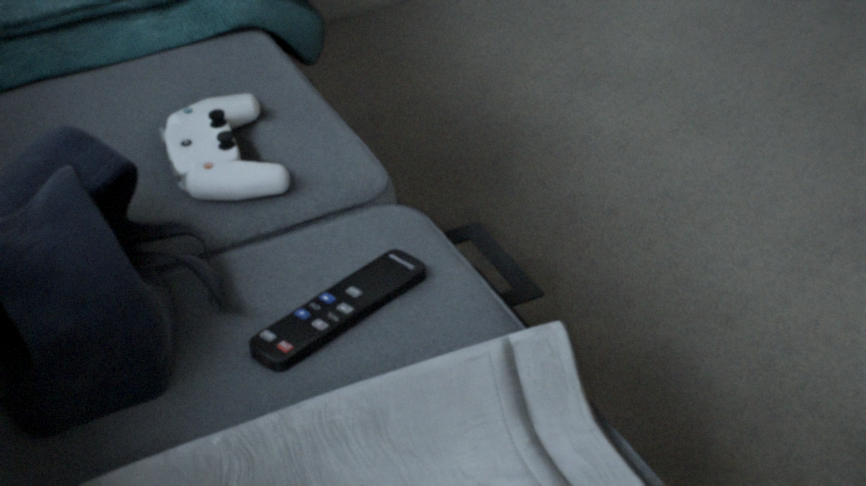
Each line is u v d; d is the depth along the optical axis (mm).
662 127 2486
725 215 2305
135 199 1611
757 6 2773
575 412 1335
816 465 1914
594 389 2026
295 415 1250
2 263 1332
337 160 1660
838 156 2415
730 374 2042
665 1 2793
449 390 1298
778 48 2663
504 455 1300
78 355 1324
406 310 1465
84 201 1370
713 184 2365
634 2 2793
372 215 1585
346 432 1267
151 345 1365
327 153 1670
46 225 1360
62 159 1442
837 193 2341
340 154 1668
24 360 1372
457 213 2323
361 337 1436
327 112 1736
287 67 1810
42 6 1844
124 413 1365
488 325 1450
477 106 2544
